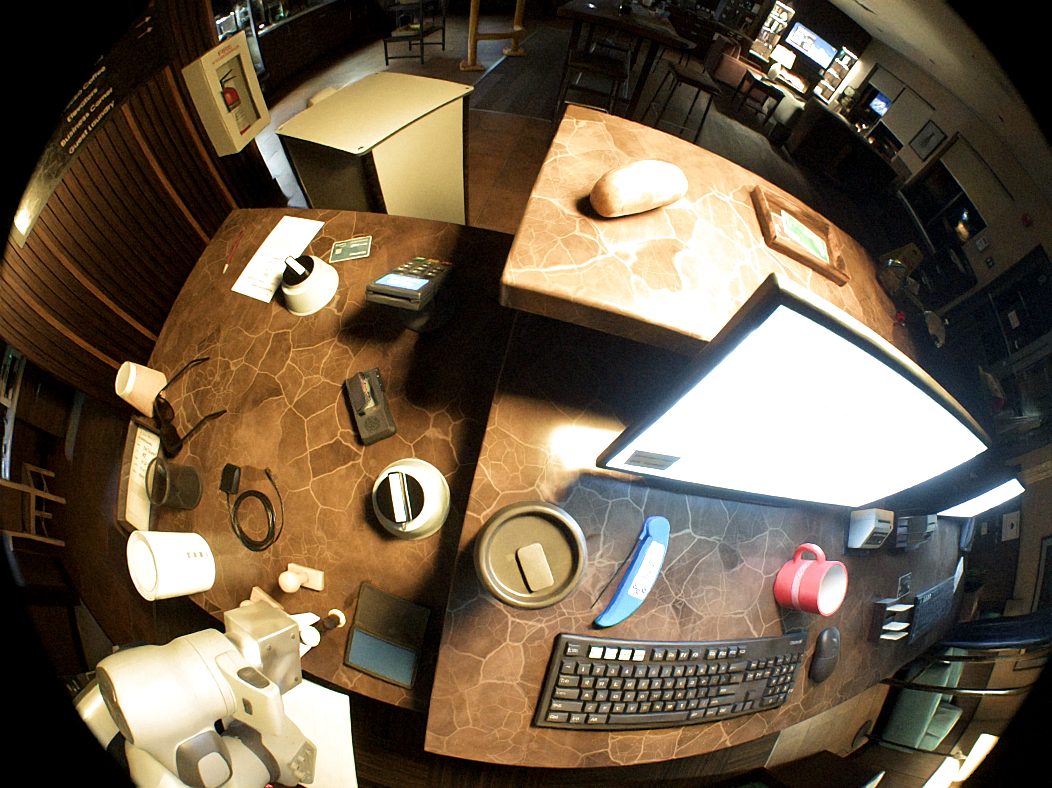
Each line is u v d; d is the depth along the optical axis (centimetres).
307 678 50.1
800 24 220.4
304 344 51.3
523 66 239.6
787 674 34.9
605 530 40.8
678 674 33.9
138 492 34.5
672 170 25.9
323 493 45.2
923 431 19.5
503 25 298.1
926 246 218.1
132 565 21.1
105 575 60.5
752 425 24.7
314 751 30.6
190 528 37.2
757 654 36.2
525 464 41.8
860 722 101.8
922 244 224.0
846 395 18.6
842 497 38.2
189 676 10.6
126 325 72.1
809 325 14.5
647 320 27.0
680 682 33.5
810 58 280.3
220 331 48.8
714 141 239.7
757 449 28.3
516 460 41.8
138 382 34.3
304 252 56.6
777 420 23.3
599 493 42.1
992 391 41.5
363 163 61.7
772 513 44.8
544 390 45.0
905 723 69.1
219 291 50.9
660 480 43.8
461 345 55.7
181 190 78.4
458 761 87.3
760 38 296.2
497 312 58.5
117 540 73.7
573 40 150.9
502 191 172.1
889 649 39.3
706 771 93.7
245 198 128.3
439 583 44.5
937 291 195.1
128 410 79.3
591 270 27.3
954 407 15.6
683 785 90.1
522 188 175.0
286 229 57.5
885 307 37.1
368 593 41.8
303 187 82.6
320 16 165.9
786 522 44.7
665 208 31.7
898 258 199.6
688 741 32.1
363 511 45.6
